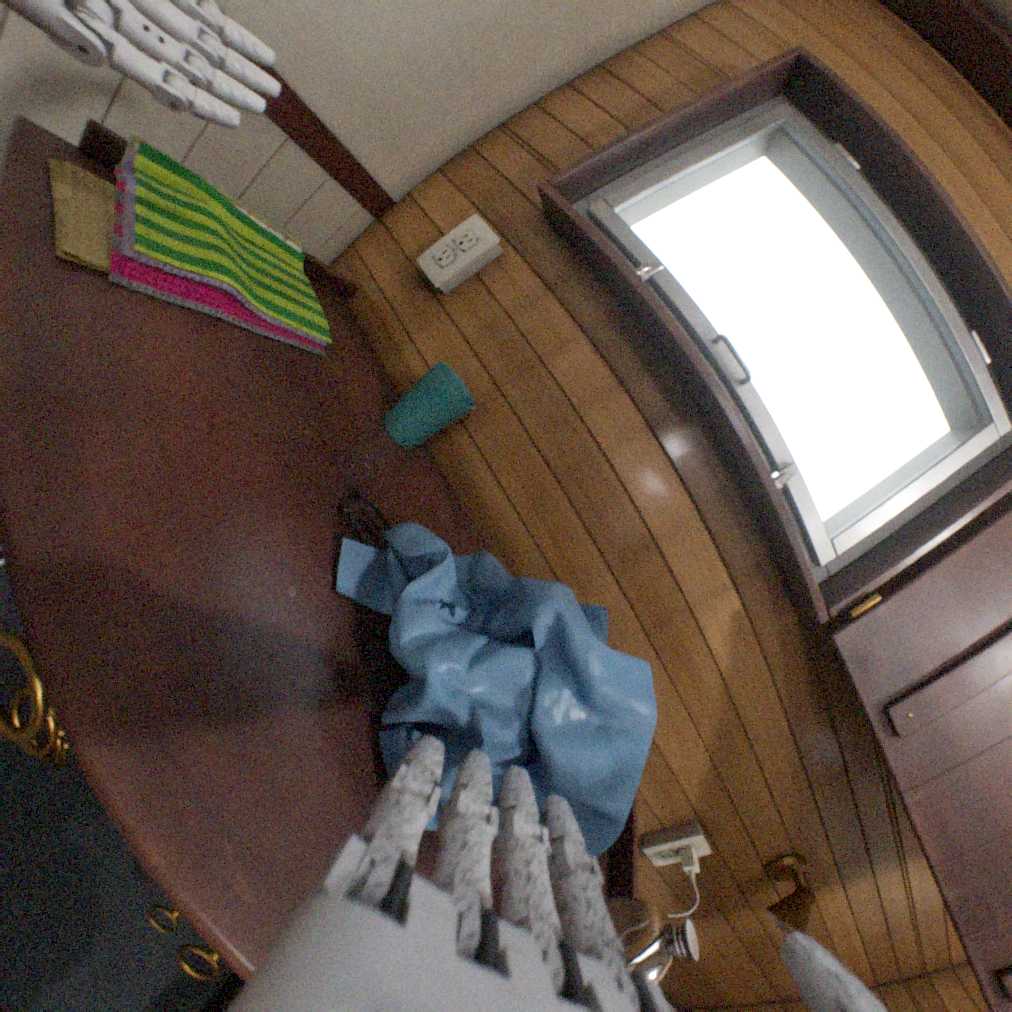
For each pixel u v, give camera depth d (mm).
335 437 302
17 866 188
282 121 244
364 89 258
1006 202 184
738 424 314
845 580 317
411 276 465
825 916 372
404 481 376
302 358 310
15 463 73
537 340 428
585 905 58
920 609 242
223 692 118
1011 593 190
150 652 99
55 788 278
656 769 452
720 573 398
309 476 247
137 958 226
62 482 89
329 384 335
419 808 66
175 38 66
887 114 216
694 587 410
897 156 198
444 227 440
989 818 151
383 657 220
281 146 275
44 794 261
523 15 233
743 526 383
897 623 253
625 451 416
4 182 76
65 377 99
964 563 223
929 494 285
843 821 358
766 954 419
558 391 430
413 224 453
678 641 423
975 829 155
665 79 302
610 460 423
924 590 243
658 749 449
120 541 105
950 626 221
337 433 308
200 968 274
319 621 191
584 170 321
